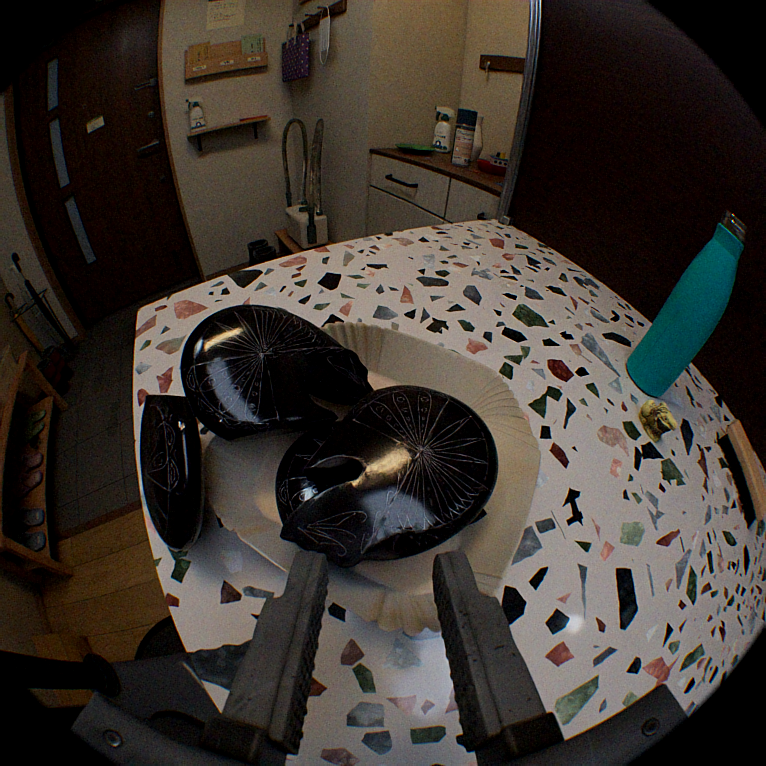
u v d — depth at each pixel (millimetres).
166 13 397
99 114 729
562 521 192
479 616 63
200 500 134
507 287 401
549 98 342
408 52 698
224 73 932
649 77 144
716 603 90
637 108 213
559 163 414
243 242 1776
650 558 157
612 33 125
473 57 741
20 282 898
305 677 50
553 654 124
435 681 122
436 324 335
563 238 490
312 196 1223
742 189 116
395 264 421
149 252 1553
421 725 99
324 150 1229
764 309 157
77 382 1222
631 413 261
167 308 347
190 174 1277
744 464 164
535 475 198
